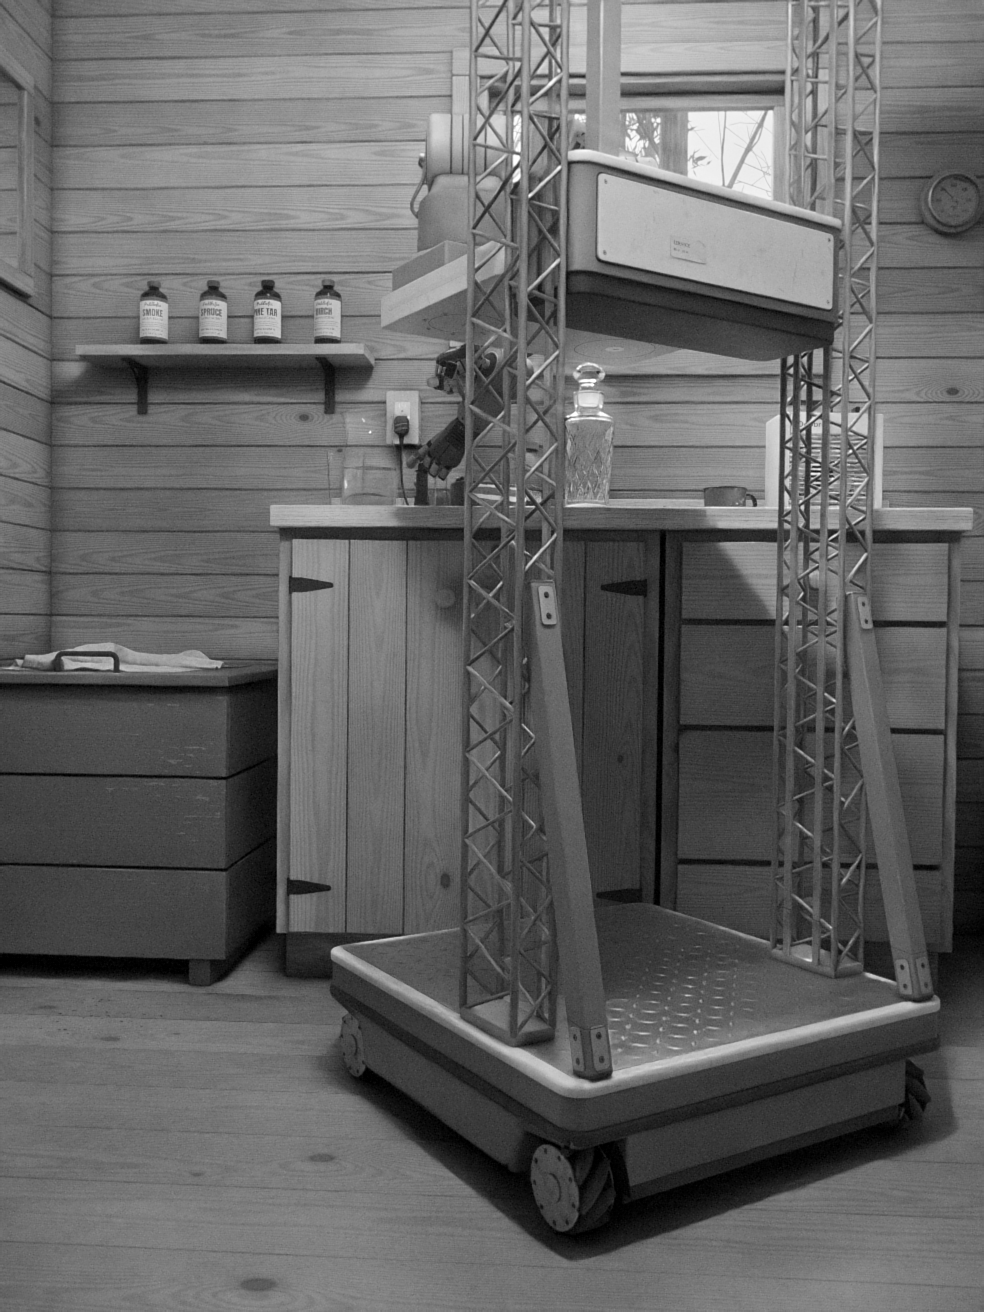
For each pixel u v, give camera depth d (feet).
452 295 5.096
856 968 5.294
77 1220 4.221
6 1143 4.835
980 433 8.251
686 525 6.613
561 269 4.344
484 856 4.676
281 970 7.298
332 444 8.558
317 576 6.789
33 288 8.376
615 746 6.699
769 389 8.341
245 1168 4.638
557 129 4.374
